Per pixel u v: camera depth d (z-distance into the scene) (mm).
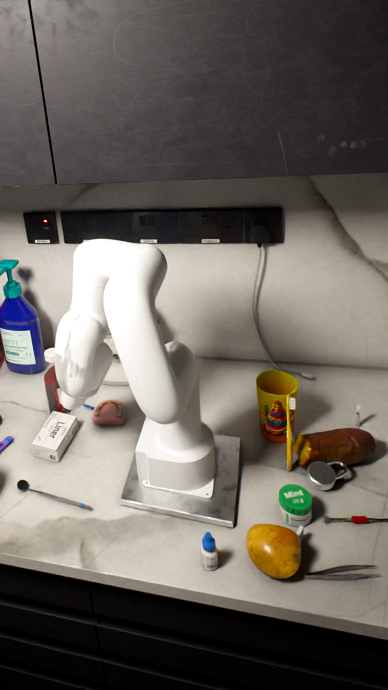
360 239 1190
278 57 786
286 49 779
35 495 1075
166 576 889
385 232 1170
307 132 812
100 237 1359
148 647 977
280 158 836
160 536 957
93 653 1061
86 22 845
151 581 885
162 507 994
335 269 1230
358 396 1211
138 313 824
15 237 1441
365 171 808
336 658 856
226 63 809
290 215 1214
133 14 821
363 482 1005
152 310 833
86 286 952
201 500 997
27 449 1193
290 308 1294
